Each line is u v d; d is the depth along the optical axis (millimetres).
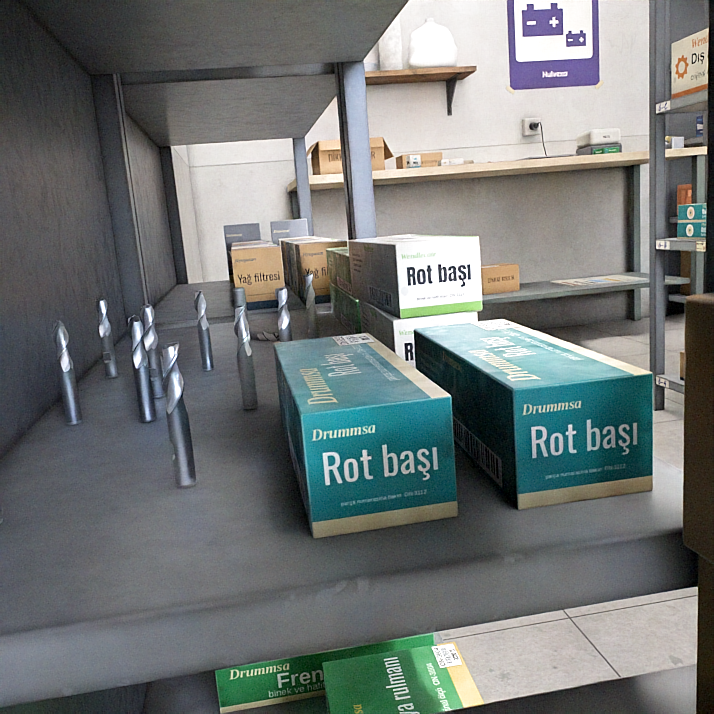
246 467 431
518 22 3631
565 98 3745
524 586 300
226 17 785
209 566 308
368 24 862
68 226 772
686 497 165
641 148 3864
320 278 1235
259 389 632
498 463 358
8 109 603
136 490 407
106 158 1029
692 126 3875
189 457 403
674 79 2064
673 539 308
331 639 289
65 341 554
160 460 458
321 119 3558
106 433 531
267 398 597
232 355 812
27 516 382
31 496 412
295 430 359
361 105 1075
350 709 699
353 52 1001
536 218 3836
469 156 3716
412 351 572
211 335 978
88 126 950
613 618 1190
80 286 797
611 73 3762
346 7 785
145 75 1092
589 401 333
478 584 296
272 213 3601
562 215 3858
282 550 317
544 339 436
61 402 646
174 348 392
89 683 275
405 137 3643
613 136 3497
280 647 286
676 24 3758
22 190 617
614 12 3706
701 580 169
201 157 3496
